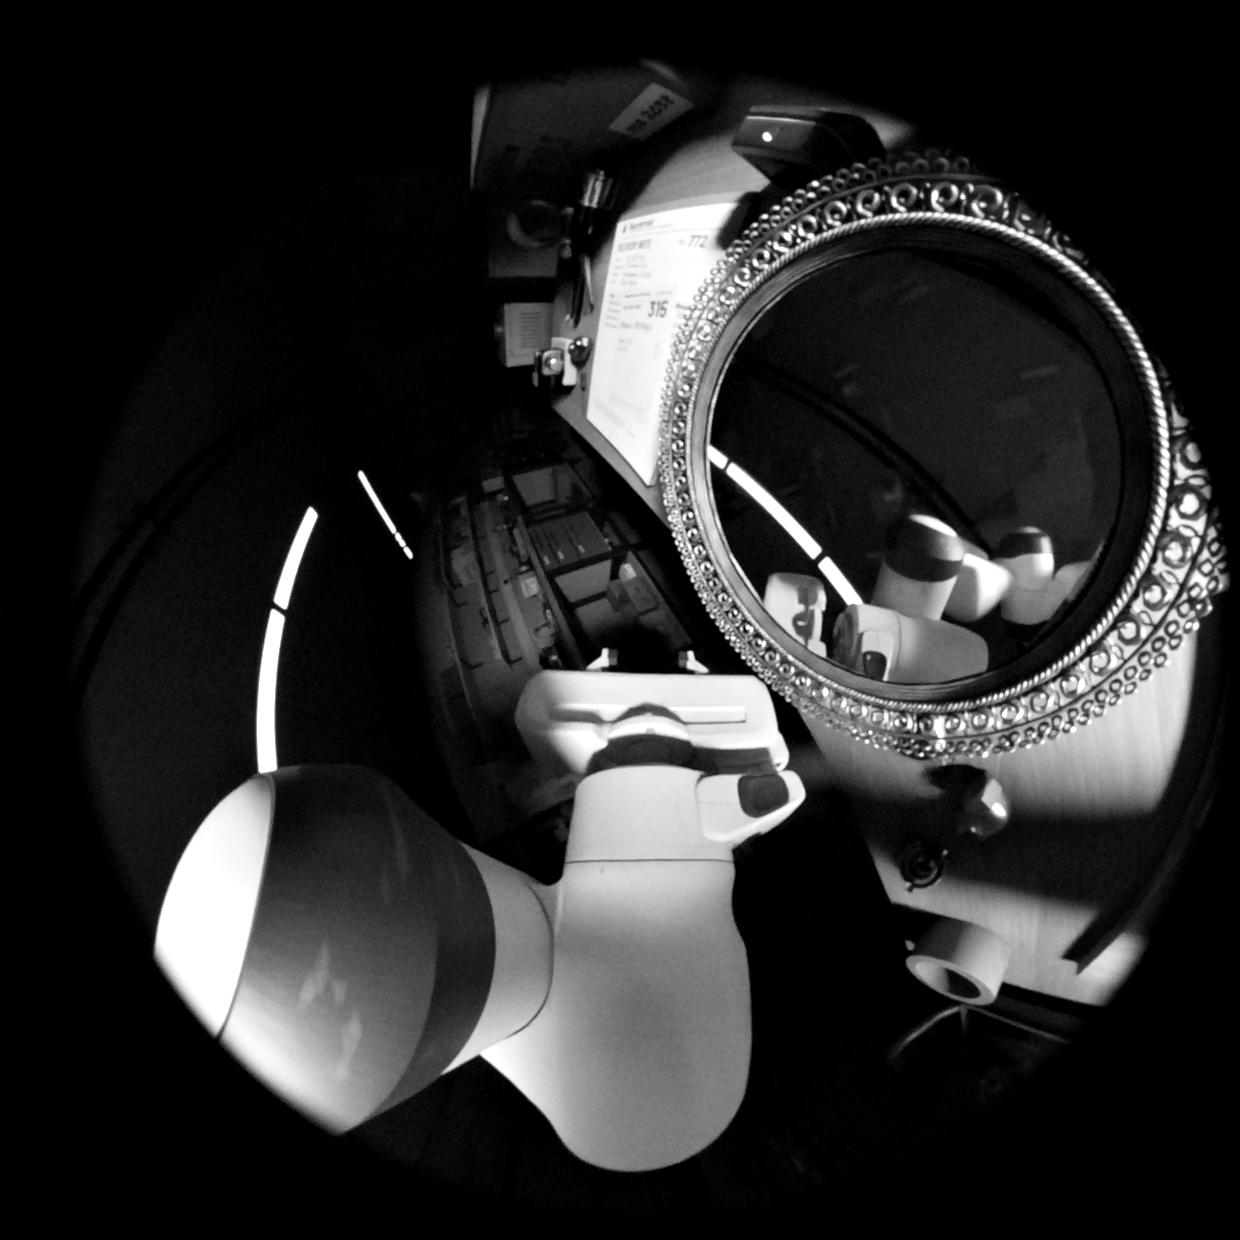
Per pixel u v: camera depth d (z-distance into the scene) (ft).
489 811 4.543
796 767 4.541
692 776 0.388
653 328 0.464
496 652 5.409
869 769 0.535
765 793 0.378
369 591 6.650
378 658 6.380
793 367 0.244
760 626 0.572
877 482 0.249
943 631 0.238
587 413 1.076
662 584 6.569
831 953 3.481
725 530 0.569
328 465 3.946
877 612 0.333
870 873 3.070
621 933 0.194
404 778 5.365
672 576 6.018
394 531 9.286
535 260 1.008
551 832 4.671
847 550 0.342
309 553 3.474
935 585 0.232
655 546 6.104
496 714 5.522
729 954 0.176
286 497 2.361
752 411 0.354
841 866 3.841
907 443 0.184
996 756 0.216
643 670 4.786
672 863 0.263
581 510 6.319
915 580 0.258
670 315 0.397
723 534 0.581
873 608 0.337
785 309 0.179
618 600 6.337
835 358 0.187
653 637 5.374
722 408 0.399
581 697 0.621
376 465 7.636
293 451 2.214
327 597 4.202
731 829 0.319
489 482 6.386
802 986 2.899
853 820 3.393
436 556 6.120
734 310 0.219
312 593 3.571
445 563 6.275
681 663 0.818
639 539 6.628
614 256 0.324
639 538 6.603
